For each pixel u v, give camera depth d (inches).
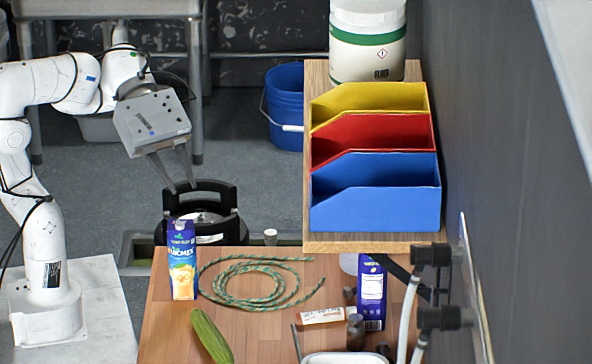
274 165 196.71
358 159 87.41
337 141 92.46
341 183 88.25
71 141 202.96
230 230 130.87
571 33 47.09
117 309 113.97
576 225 43.55
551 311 48.00
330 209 84.48
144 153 101.86
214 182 136.26
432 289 82.74
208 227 129.73
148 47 213.90
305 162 92.35
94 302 114.80
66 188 191.83
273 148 200.78
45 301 109.22
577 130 42.53
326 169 87.78
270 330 103.80
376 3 98.56
